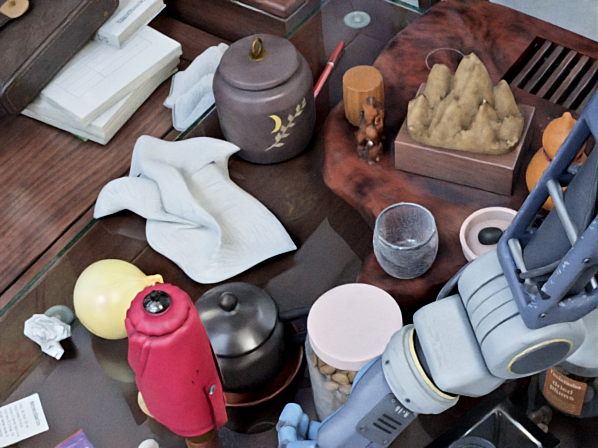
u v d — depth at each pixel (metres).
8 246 1.565
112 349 1.232
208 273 1.249
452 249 1.171
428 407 0.743
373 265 1.170
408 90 1.338
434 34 1.403
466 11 1.428
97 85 1.678
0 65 1.627
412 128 1.214
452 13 1.428
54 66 1.675
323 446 0.772
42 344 1.216
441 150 1.204
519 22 1.404
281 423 0.825
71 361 1.226
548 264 0.648
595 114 0.567
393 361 0.744
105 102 1.653
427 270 1.156
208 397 0.976
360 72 1.279
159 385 0.932
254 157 1.364
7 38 1.646
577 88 1.315
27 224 1.589
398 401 0.759
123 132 1.694
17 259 1.547
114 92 1.662
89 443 1.131
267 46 1.317
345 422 0.767
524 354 0.690
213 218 1.262
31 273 1.526
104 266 1.183
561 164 0.619
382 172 1.254
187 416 0.973
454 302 0.742
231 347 1.099
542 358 0.700
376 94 1.270
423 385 0.736
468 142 1.188
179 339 0.895
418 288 1.150
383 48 1.403
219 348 1.101
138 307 0.902
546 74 1.347
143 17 1.753
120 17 1.738
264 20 1.718
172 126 1.693
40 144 1.697
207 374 0.955
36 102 1.697
